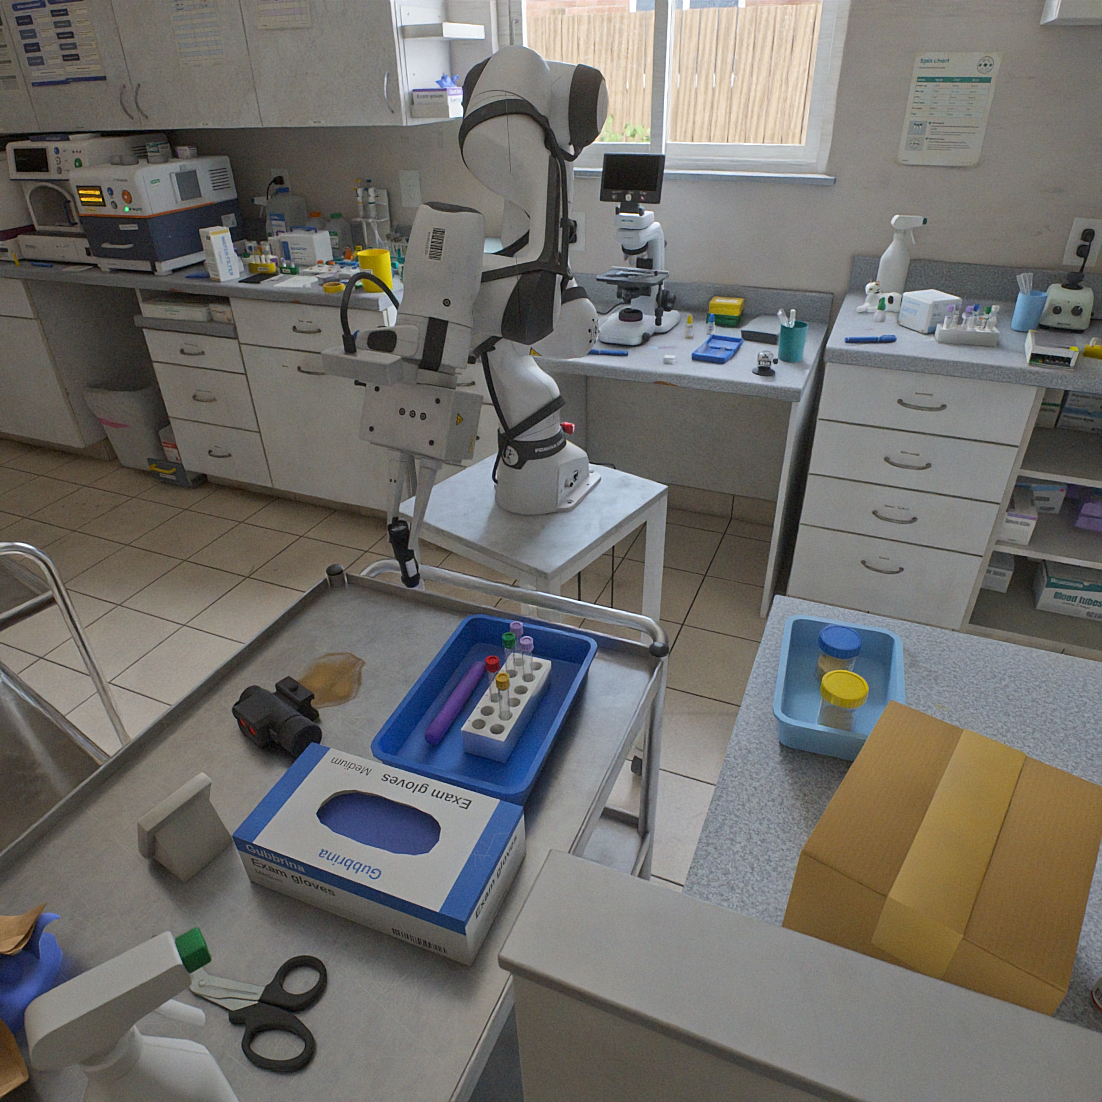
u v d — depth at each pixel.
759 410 2.699
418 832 0.703
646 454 2.965
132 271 2.823
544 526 1.379
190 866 0.722
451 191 2.767
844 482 2.109
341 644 1.019
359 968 0.647
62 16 2.654
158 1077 0.436
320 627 1.051
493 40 2.458
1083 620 2.193
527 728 0.879
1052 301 1.982
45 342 3.165
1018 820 0.546
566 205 0.958
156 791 0.813
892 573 2.157
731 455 2.828
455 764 0.836
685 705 2.126
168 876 0.725
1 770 1.650
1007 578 2.292
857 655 0.837
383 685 0.949
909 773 0.585
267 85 2.488
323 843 0.675
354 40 2.302
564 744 0.861
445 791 0.722
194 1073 0.456
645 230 2.226
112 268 2.839
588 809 0.784
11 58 2.832
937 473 1.996
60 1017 0.384
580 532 1.358
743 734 0.813
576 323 1.214
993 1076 0.335
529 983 0.403
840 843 0.534
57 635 2.447
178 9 2.470
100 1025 0.396
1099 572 2.188
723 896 0.654
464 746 0.844
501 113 0.958
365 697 0.932
